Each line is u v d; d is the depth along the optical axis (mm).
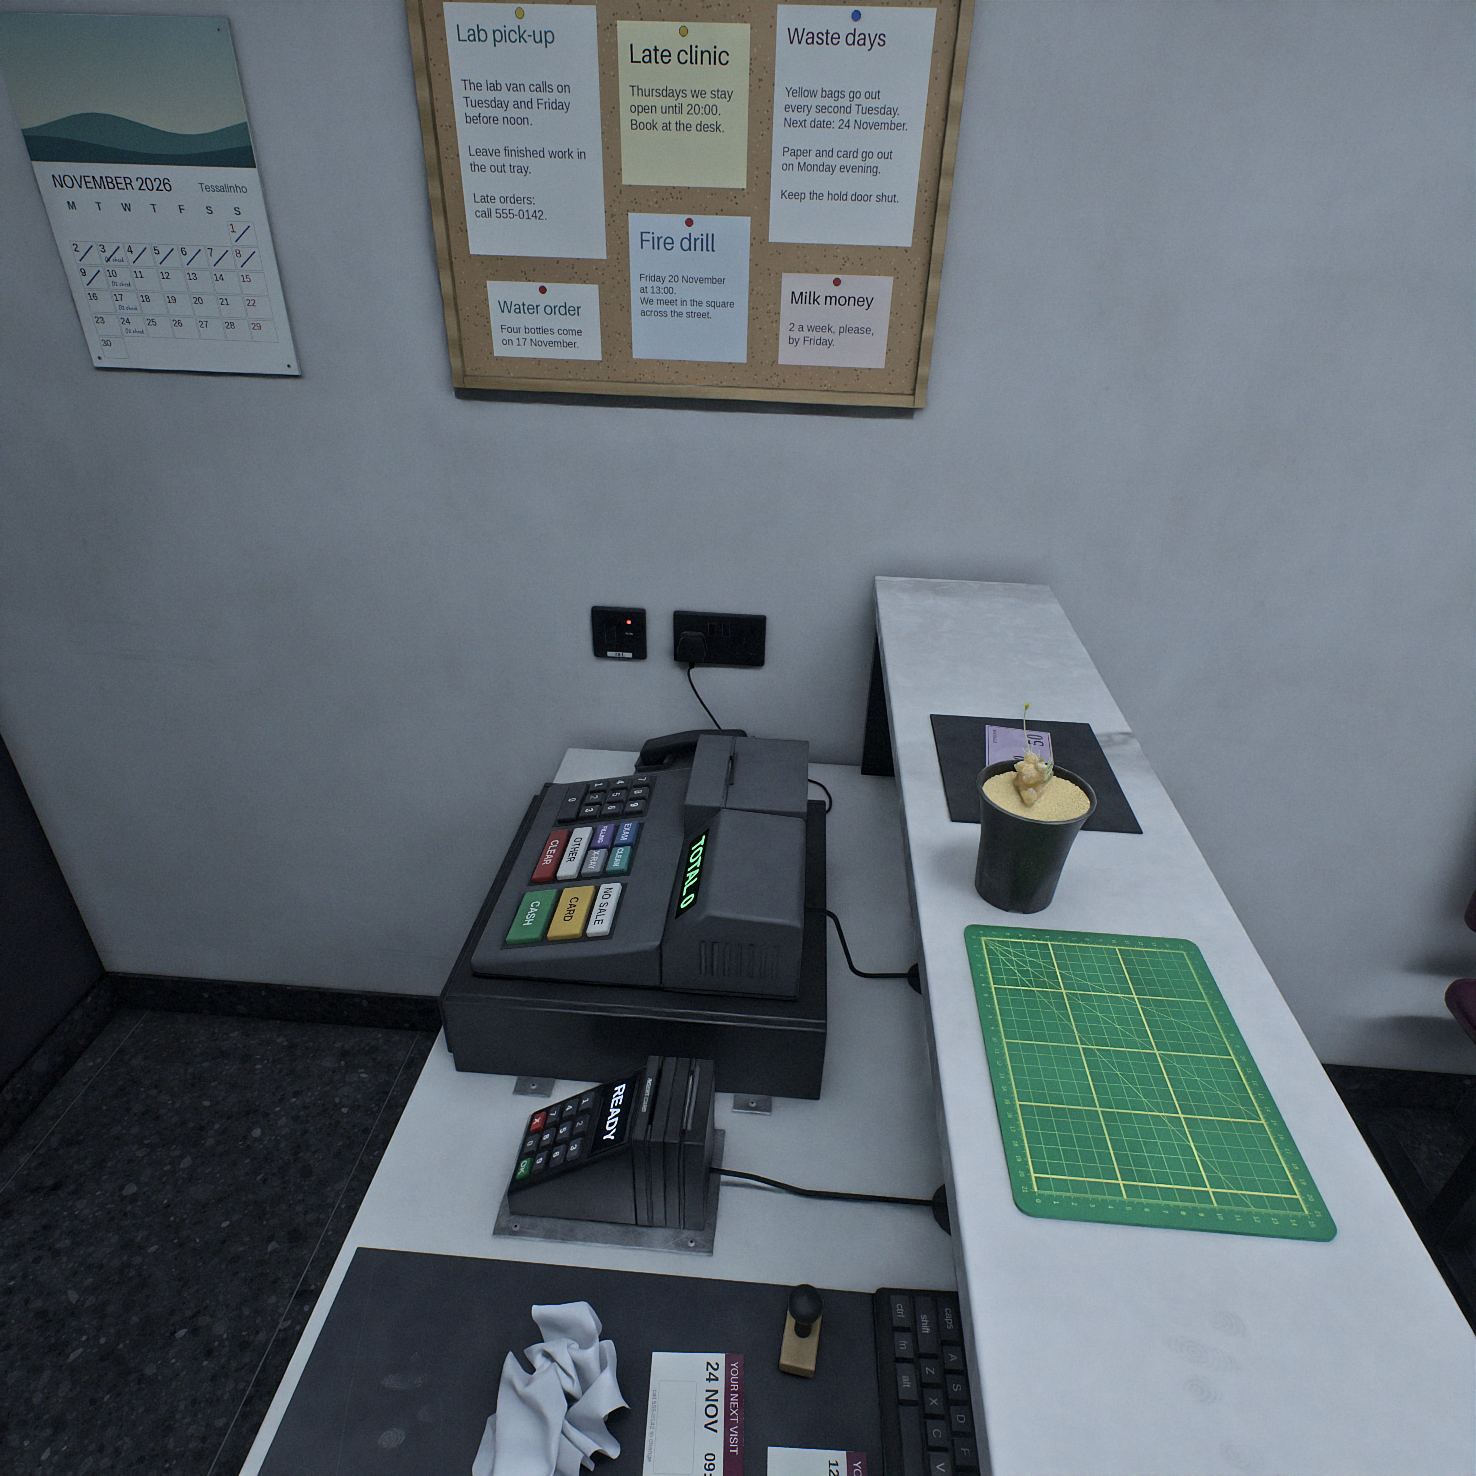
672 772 1214
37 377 1358
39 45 1142
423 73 1118
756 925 907
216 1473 1317
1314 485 1303
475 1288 804
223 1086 1872
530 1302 795
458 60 1119
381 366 1314
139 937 1936
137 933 1931
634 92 1122
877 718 1471
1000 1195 533
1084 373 1251
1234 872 1648
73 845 1819
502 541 1434
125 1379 1416
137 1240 1599
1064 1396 445
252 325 1292
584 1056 971
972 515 1360
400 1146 922
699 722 1573
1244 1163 552
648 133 1142
